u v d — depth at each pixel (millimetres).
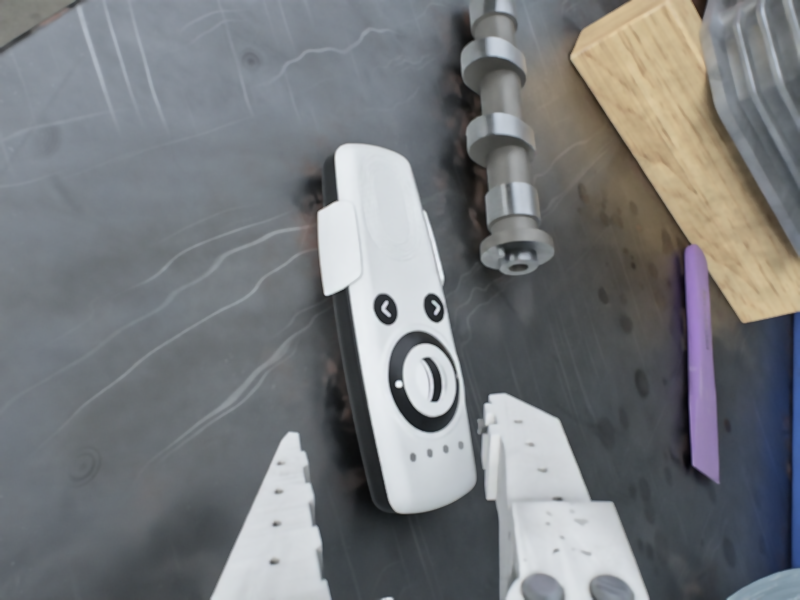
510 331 282
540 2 380
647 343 366
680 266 425
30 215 160
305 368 204
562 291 318
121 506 157
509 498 130
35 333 154
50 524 146
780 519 435
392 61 272
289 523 127
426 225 236
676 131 394
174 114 194
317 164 229
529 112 340
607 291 349
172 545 163
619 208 384
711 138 389
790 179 378
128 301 171
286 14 236
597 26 393
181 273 183
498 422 158
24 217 159
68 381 156
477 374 260
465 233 277
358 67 256
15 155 161
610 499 302
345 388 213
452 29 309
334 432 205
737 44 357
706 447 369
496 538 244
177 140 193
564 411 294
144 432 165
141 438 165
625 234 381
